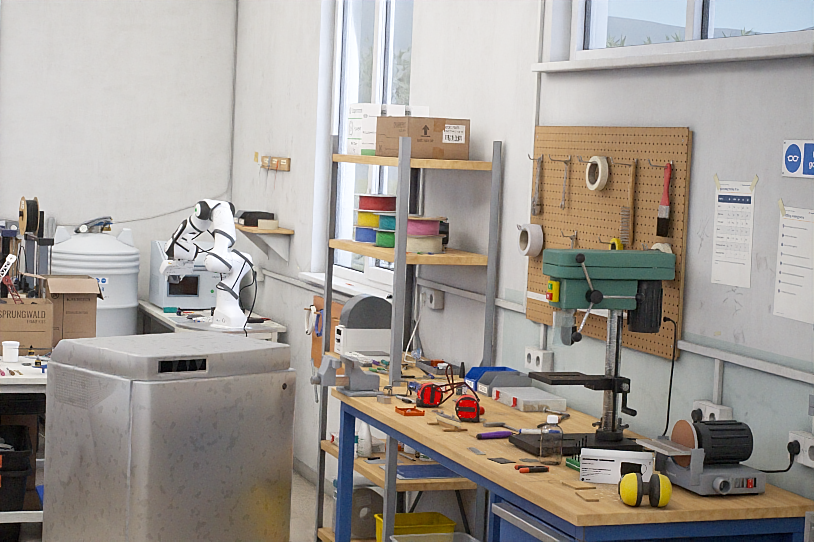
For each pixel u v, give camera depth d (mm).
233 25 10160
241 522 6201
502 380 5772
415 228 6271
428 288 6866
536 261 5875
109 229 9629
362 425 6657
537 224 5872
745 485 4251
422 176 7047
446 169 6782
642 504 4100
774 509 4145
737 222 4645
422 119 6242
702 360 4816
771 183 4485
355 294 7694
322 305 8267
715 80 4772
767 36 4652
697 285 4850
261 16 9623
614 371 4811
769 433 4475
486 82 6394
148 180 10061
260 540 6284
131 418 5944
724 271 4706
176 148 10104
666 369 5017
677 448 4244
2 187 9768
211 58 10131
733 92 4678
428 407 5473
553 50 5849
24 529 7256
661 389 5045
